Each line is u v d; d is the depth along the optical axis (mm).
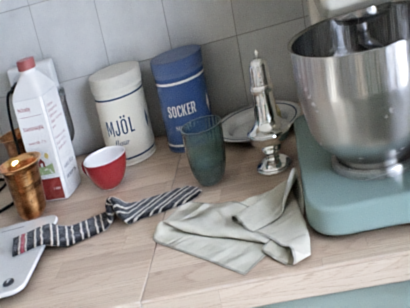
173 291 806
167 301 803
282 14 1258
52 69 1324
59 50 1329
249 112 1291
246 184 1029
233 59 1296
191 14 1276
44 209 1152
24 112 1149
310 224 827
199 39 1291
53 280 923
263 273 786
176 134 1227
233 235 871
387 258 751
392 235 783
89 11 1296
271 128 1013
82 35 1314
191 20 1280
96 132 1380
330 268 763
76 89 1353
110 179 1150
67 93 1358
